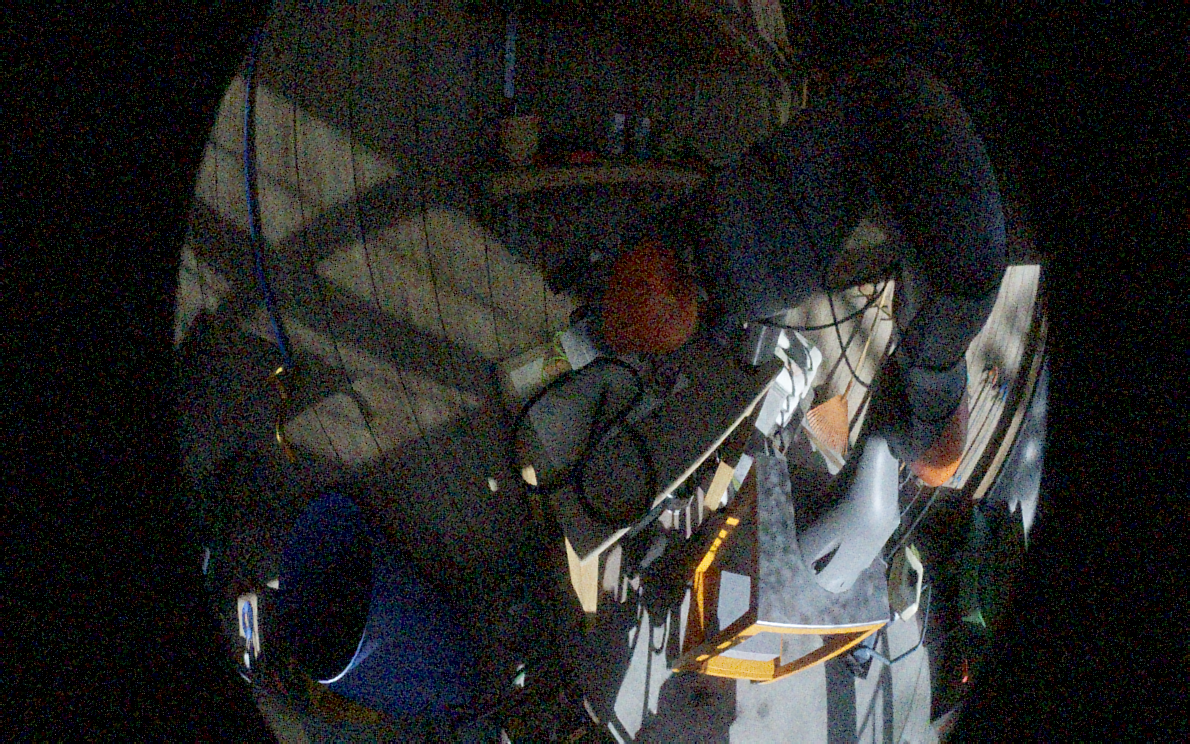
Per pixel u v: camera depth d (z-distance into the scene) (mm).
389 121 328
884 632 697
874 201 154
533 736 525
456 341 639
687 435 621
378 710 276
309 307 337
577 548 438
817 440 1720
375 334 484
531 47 431
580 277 502
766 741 577
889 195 108
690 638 820
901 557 588
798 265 186
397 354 541
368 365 494
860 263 1390
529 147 407
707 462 1393
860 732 366
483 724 642
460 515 883
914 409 216
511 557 1194
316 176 256
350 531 539
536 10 387
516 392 678
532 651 912
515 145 395
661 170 492
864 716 420
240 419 197
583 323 514
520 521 1123
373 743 334
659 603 1099
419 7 241
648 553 1076
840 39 855
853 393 1644
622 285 353
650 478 530
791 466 647
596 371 752
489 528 1013
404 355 555
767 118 1012
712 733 667
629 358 799
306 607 289
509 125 375
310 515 398
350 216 350
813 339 1895
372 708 261
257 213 153
